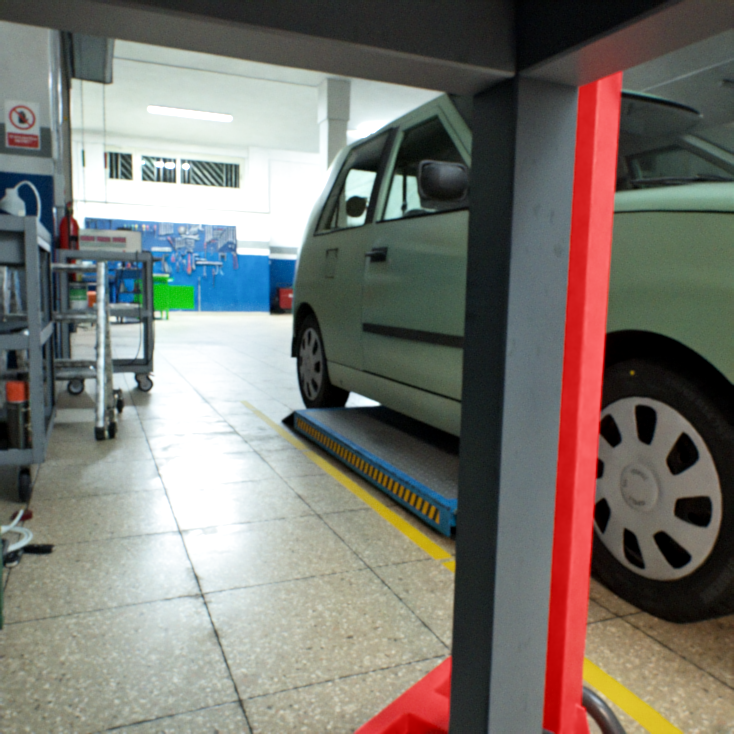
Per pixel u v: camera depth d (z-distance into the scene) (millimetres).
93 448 2682
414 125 2590
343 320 2932
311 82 10975
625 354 1627
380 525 1881
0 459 1934
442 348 2110
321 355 3338
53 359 2609
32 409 1948
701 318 1211
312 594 1449
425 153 3644
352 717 1037
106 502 2026
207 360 5903
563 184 315
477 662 340
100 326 2877
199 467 2437
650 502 1364
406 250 2360
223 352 6640
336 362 3061
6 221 1870
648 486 1368
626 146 3140
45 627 1286
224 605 1390
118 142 15009
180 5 238
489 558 328
